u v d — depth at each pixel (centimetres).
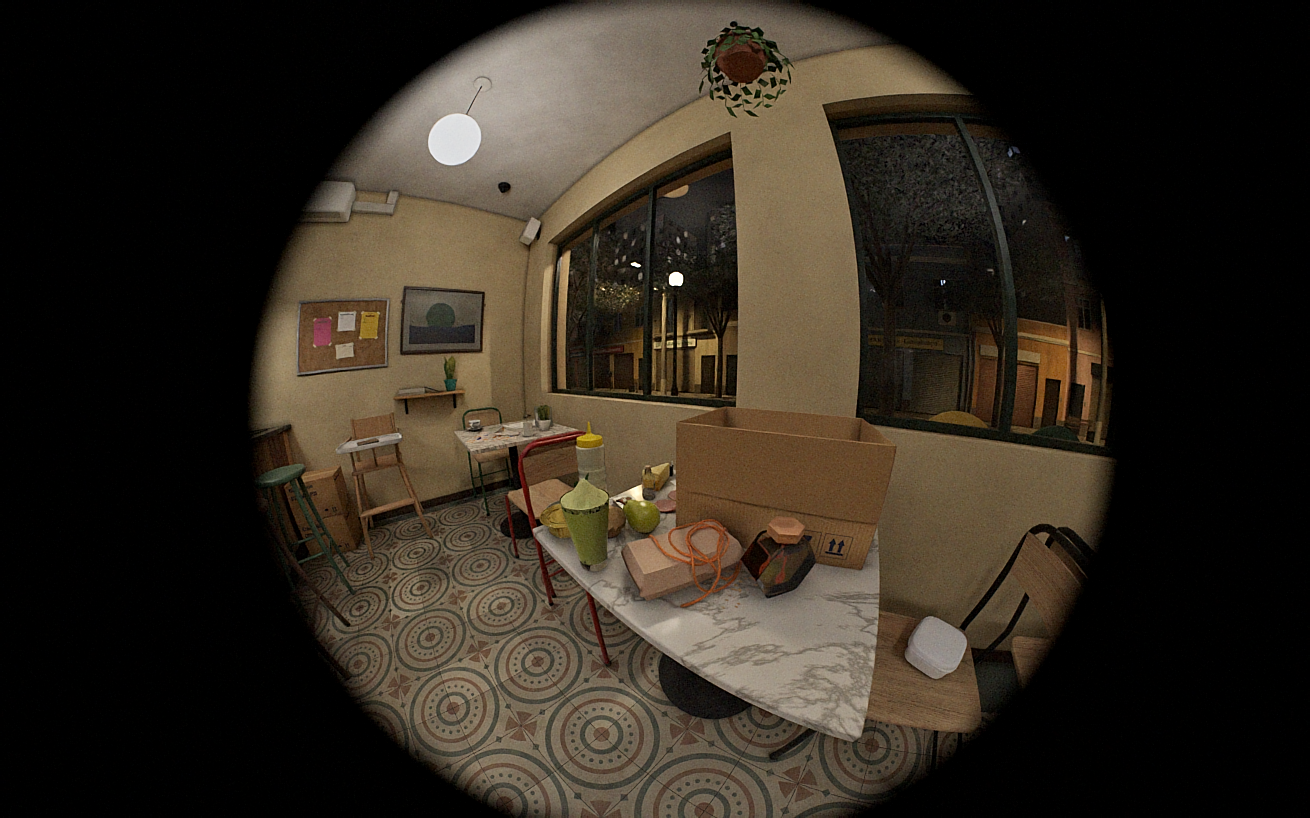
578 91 67.1
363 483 100.7
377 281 101.1
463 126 44.3
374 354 111.8
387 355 121.6
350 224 65.3
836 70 39.5
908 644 33.7
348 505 86.9
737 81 46.3
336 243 61.5
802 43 34.8
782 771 29.8
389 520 122.7
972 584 47.6
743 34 27.9
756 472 45.9
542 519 48.5
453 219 136.6
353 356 97.3
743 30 26.2
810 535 42.6
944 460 56.9
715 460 49.6
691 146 90.1
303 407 65.5
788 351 85.0
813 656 23.3
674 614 32.9
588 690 59.2
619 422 143.8
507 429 155.0
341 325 84.2
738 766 33.7
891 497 68.4
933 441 58.9
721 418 77.7
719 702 56.3
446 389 162.0
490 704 42.3
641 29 34.6
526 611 90.5
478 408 190.6
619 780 28.6
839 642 24.5
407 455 142.4
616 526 51.8
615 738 42.6
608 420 149.8
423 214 113.3
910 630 40.3
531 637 77.1
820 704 16.4
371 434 107.1
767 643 26.7
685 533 45.4
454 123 40.7
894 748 24.7
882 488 35.2
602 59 49.2
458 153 53.0
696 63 55.6
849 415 75.3
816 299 75.9
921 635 33.3
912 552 63.5
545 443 94.2
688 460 52.5
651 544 41.8
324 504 66.0
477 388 191.9
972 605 46.1
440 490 166.9
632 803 21.8
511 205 161.4
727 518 50.5
